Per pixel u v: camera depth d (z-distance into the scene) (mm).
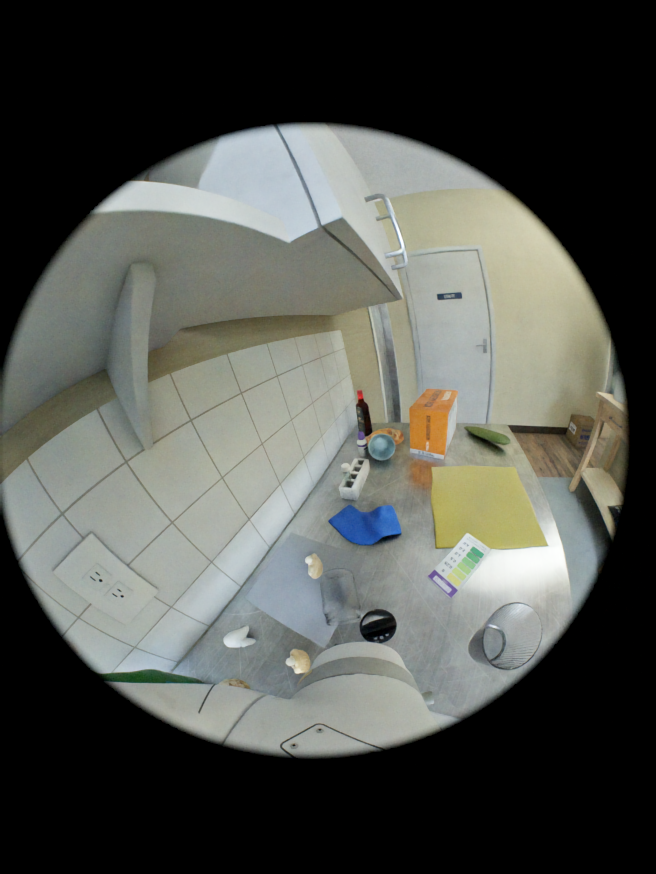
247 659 193
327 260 159
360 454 622
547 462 1079
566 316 670
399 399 2164
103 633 92
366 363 988
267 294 228
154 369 205
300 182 71
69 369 85
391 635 186
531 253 582
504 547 228
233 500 322
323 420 589
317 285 245
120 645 104
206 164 61
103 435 153
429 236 1082
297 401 475
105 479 154
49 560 70
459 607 189
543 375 1140
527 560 184
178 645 184
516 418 1531
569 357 839
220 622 257
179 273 75
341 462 627
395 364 1969
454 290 1292
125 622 127
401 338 1835
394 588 261
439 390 560
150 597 172
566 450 1025
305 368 499
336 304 436
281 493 434
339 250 138
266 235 71
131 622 137
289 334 441
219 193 89
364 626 198
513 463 375
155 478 211
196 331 249
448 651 139
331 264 172
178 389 235
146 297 61
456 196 640
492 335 1305
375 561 317
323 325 583
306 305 371
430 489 422
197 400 262
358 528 391
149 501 201
